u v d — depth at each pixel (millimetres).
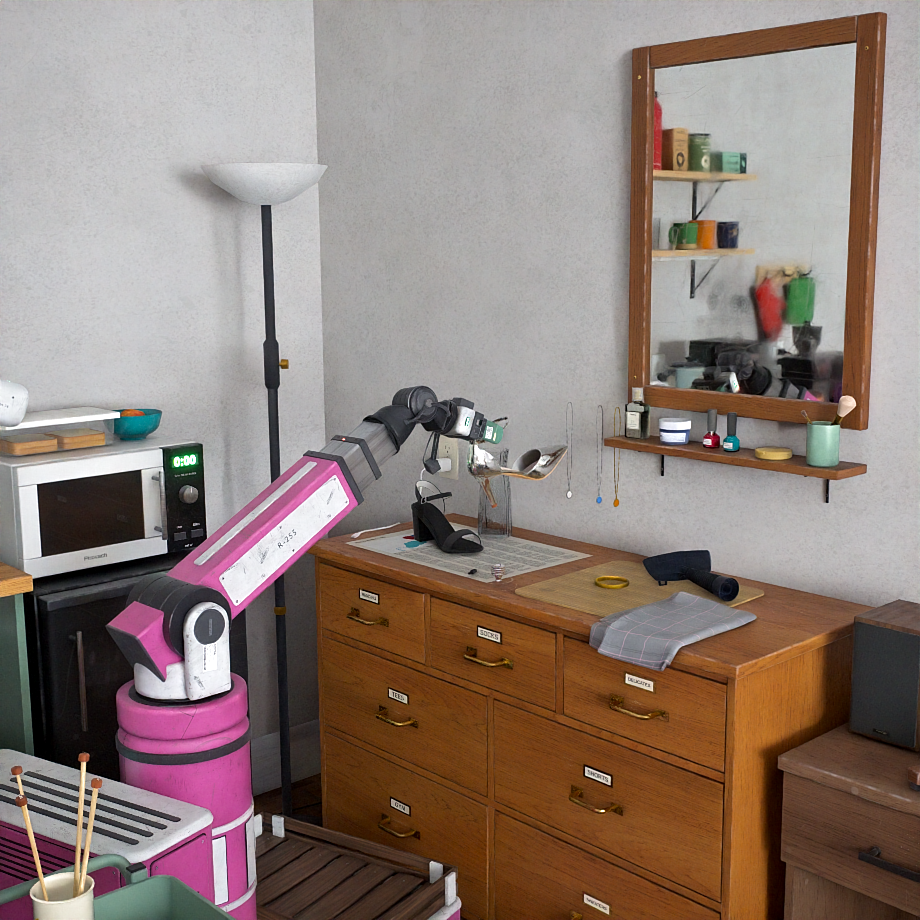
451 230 3149
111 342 3167
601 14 2718
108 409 3184
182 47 3200
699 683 2153
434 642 2663
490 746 2573
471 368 3157
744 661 2092
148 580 2180
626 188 2726
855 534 2420
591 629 2292
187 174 3252
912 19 2214
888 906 2398
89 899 1468
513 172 2968
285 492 2282
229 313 3385
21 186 2968
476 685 2582
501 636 2505
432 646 2669
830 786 2042
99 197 3100
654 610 2333
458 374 3195
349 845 2686
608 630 2257
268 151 3406
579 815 2406
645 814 2281
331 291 3541
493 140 3003
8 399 1965
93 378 3147
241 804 2184
